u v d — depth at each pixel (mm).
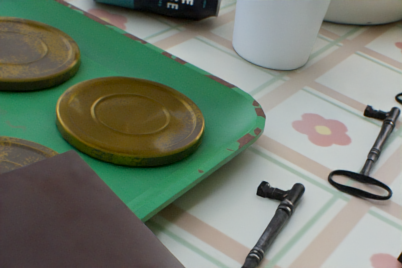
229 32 509
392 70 516
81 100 368
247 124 377
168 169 347
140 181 333
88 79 403
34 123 354
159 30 486
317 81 473
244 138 354
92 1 502
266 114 420
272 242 322
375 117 444
